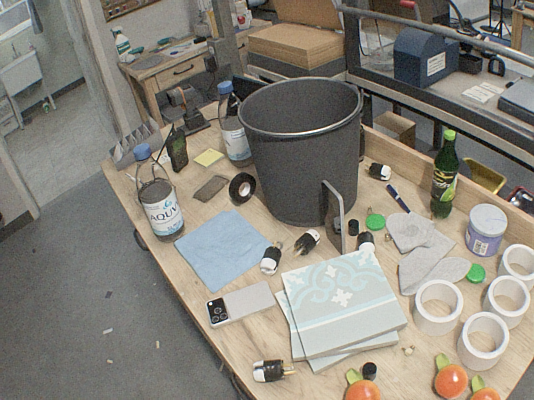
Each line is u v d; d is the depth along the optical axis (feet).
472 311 2.298
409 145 6.799
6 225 8.258
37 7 13.326
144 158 2.835
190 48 7.824
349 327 2.254
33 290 6.843
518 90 3.414
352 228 2.960
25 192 8.275
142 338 5.715
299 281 2.584
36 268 7.334
